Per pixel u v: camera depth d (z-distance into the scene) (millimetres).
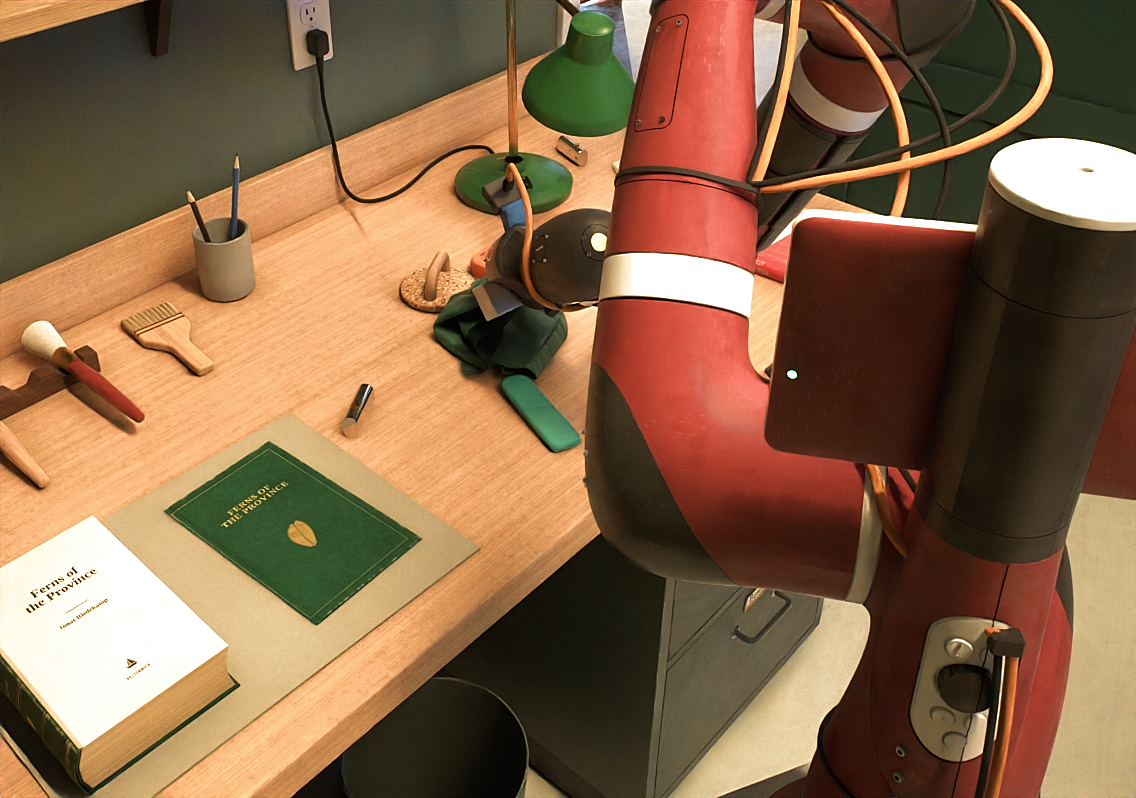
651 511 748
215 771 931
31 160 1383
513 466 1237
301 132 1682
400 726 1750
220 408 1326
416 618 1062
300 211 1688
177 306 1506
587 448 800
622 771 1730
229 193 1581
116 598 1016
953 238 606
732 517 733
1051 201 532
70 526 1167
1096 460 649
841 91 962
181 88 1504
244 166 1625
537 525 1161
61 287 1435
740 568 746
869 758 742
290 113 1654
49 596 1019
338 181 1724
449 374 1376
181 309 1500
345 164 1722
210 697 978
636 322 784
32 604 1012
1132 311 556
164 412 1320
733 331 787
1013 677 649
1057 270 541
